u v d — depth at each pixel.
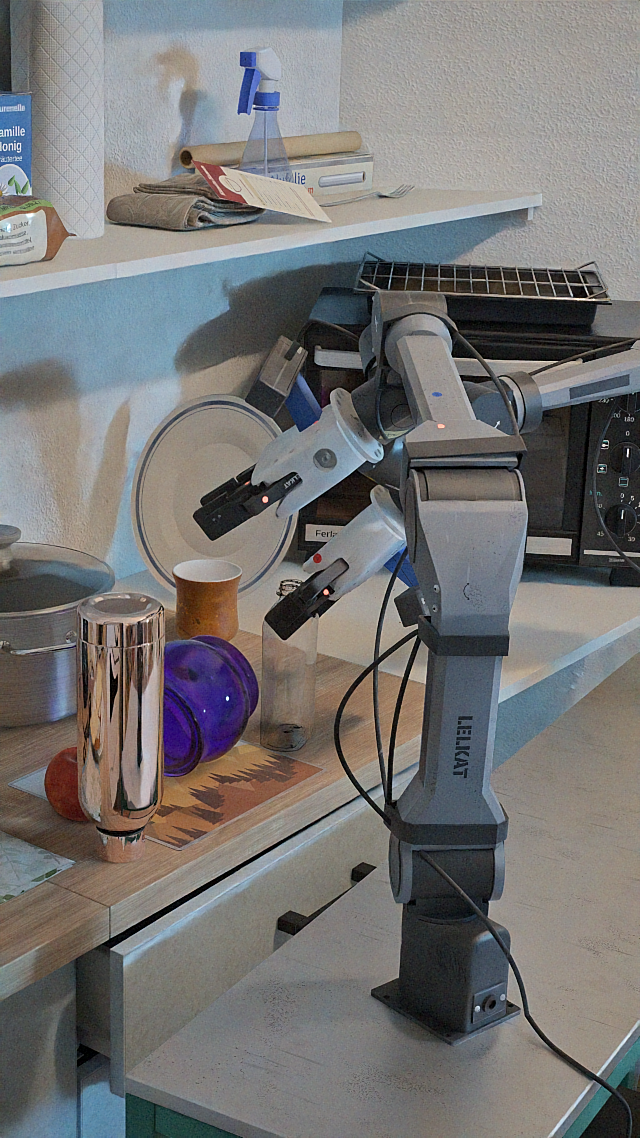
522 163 2.562
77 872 1.630
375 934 1.588
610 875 1.704
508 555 1.342
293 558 2.491
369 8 2.518
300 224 2.205
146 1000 1.624
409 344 1.523
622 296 2.606
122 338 2.300
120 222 2.151
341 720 1.971
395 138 2.568
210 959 1.695
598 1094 1.412
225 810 1.755
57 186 2.008
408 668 1.396
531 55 2.517
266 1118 1.333
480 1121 1.338
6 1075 1.569
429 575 1.342
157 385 2.374
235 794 1.789
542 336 2.317
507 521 1.343
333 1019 1.460
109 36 2.170
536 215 2.582
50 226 1.865
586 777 1.906
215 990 1.713
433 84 2.541
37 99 1.984
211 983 1.705
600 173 2.556
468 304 2.359
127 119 2.225
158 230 2.123
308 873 1.808
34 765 1.839
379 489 1.823
